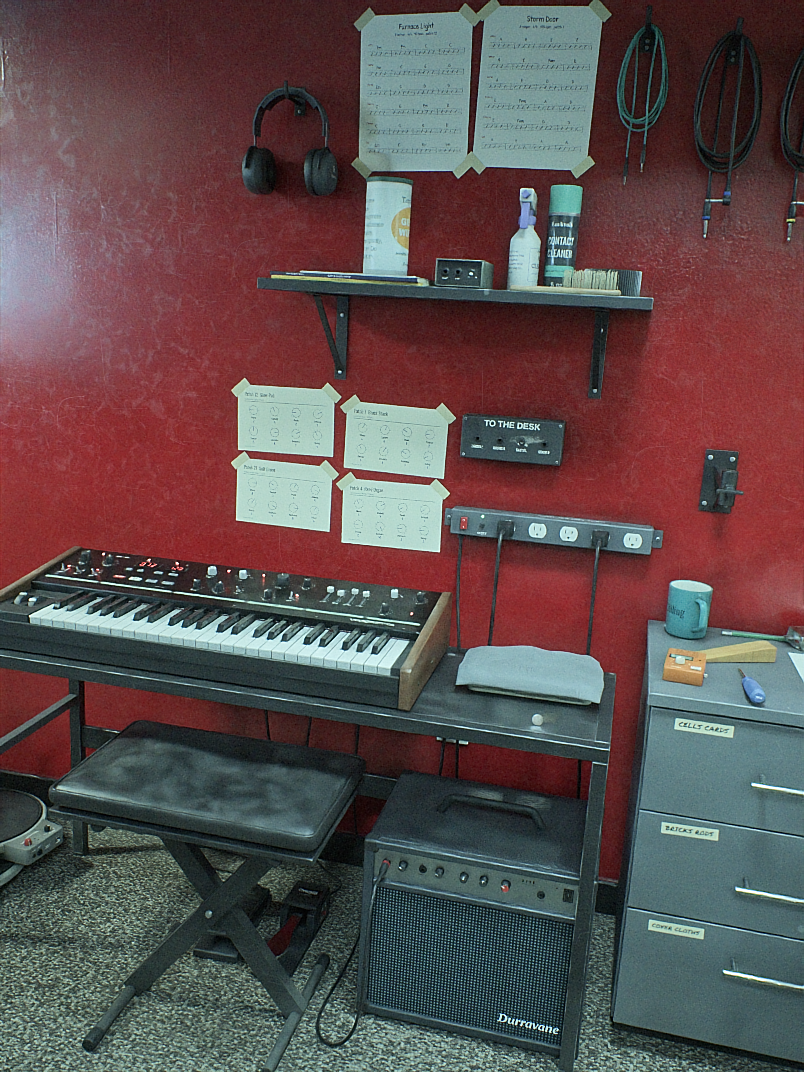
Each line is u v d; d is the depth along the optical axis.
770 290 1.752
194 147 1.955
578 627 1.974
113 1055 1.624
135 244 2.031
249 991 1.793
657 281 1.796
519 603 1.994
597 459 1.892
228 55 1.899
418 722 1.563
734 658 1.701
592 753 1.502
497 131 1.807
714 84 1.703
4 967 1.819
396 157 1.862
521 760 2.067
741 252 1.751
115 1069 1.595
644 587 1.923
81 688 2.105
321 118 1.818
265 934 1.957
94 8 1.945
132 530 2.178
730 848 1.571
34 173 2.052
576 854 1.652
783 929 1.578
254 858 1.634
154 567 1.960
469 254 1.868
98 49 1.961
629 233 1.790
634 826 1.624
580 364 1.862
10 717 2.372
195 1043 1.661
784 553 1.844
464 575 2.010
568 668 1.696
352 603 1.821
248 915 1.934
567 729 1.559
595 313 1.677
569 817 1.774
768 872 1.564
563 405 1.886
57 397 2.152
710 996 1.635
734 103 1.702
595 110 1.759
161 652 1.676
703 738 1.543
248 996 1.780
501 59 1.779
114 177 2.010
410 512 2.008
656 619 1.931
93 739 2.122
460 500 1.977
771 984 1.557
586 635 1.973
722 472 1.643
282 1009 1.723
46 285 2.101
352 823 2.201
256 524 2.100
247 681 1.649
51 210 2.060
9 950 1.867
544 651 1.750
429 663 1.714
